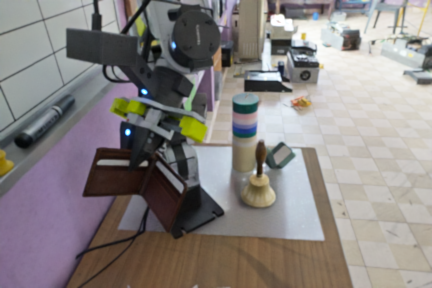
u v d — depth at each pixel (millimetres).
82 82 567
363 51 4268
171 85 398
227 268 570
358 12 6525
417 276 1392
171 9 381
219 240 625
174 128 382
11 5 399
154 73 382
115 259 592
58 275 548
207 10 389
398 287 1351
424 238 1567
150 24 380
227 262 581
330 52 4280
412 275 1397
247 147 763
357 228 1639
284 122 2644
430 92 3051
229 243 618
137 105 404
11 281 438
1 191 317
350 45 4370
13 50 406
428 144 2281
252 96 733
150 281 554
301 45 3477
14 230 440
